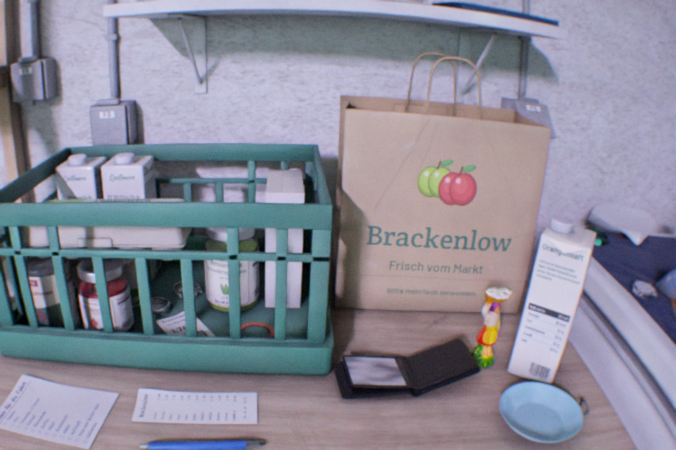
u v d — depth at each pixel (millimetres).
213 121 983
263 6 667
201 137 998
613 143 927
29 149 1026
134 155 895
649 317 593
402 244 784
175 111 979
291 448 559
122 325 734
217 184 912
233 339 672
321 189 655
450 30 873
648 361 552
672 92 852
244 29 904
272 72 936
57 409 604
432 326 789
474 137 700
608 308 678
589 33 835
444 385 631
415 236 776
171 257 625
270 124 979
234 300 646
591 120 913
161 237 695
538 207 733
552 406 587
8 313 675
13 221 614
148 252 624
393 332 776
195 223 605
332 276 948
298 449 558
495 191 730
